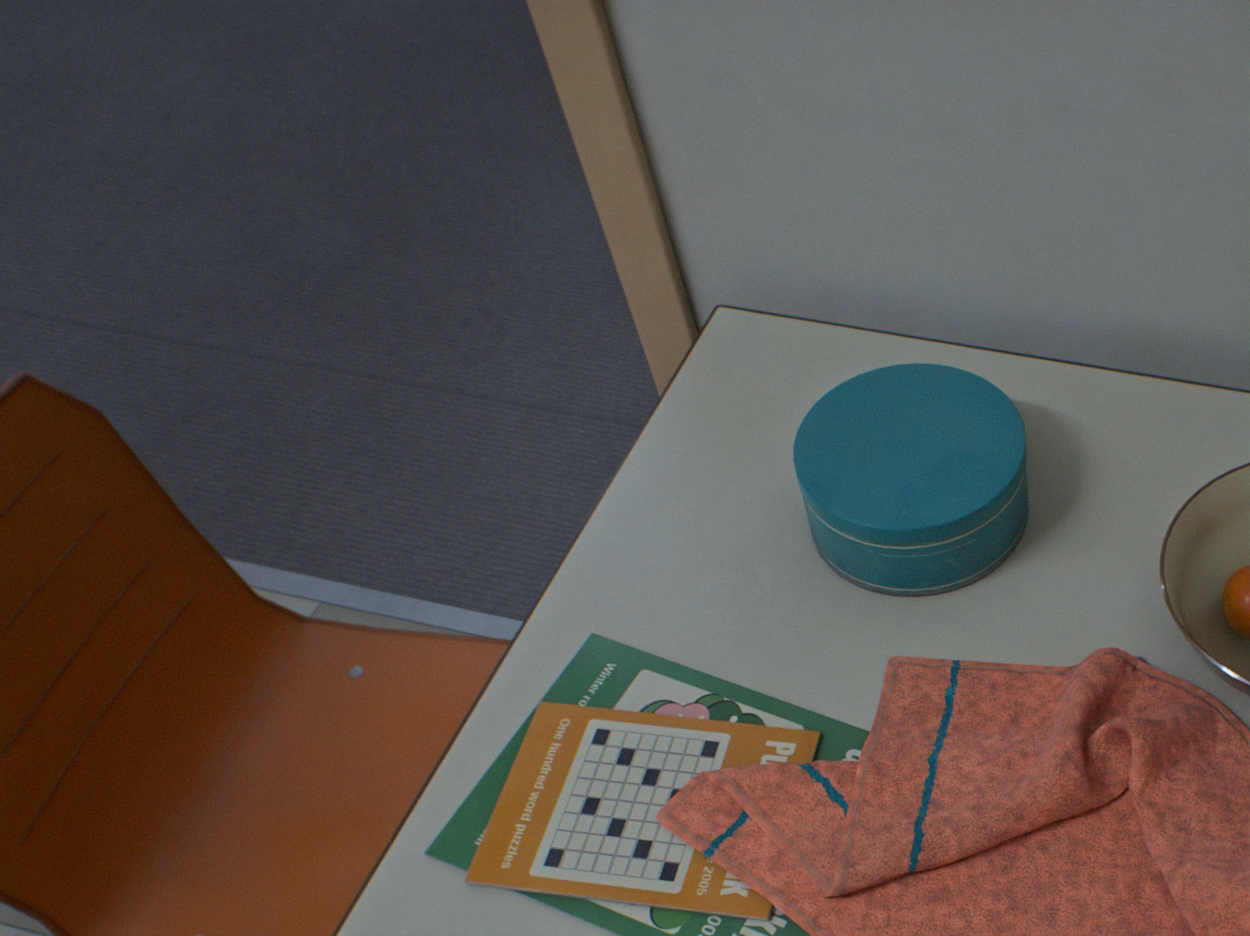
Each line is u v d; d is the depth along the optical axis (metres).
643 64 1.067
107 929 1.177
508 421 2.212
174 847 1.234
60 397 1.116
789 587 1.018
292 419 2.231
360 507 2.114
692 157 1.128
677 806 0.900
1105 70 0.967
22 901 1.114
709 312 1.268
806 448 0.994
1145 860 0.875
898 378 1.033
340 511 2.111
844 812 0.891
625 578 1.028
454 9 2.935
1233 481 0.987
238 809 1.265
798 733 0.934
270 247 2.489
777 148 1.098
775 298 1.231
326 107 2.740
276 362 2.311
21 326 2.386
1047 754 0.893
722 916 0.863
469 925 0.869
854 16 0.986
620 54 1.066
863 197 1.114
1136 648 0.976
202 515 2.116
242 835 1.252
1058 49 0.964
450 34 2.879
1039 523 1.046
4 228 2.547
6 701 1.105
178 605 1.247
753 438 1.108
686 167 1.138
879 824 0.881
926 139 1.053
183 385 2.286
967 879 0.872
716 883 0.871
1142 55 0.951
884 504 0.961
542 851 0.889
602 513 1.067
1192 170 1.013
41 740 1.135
